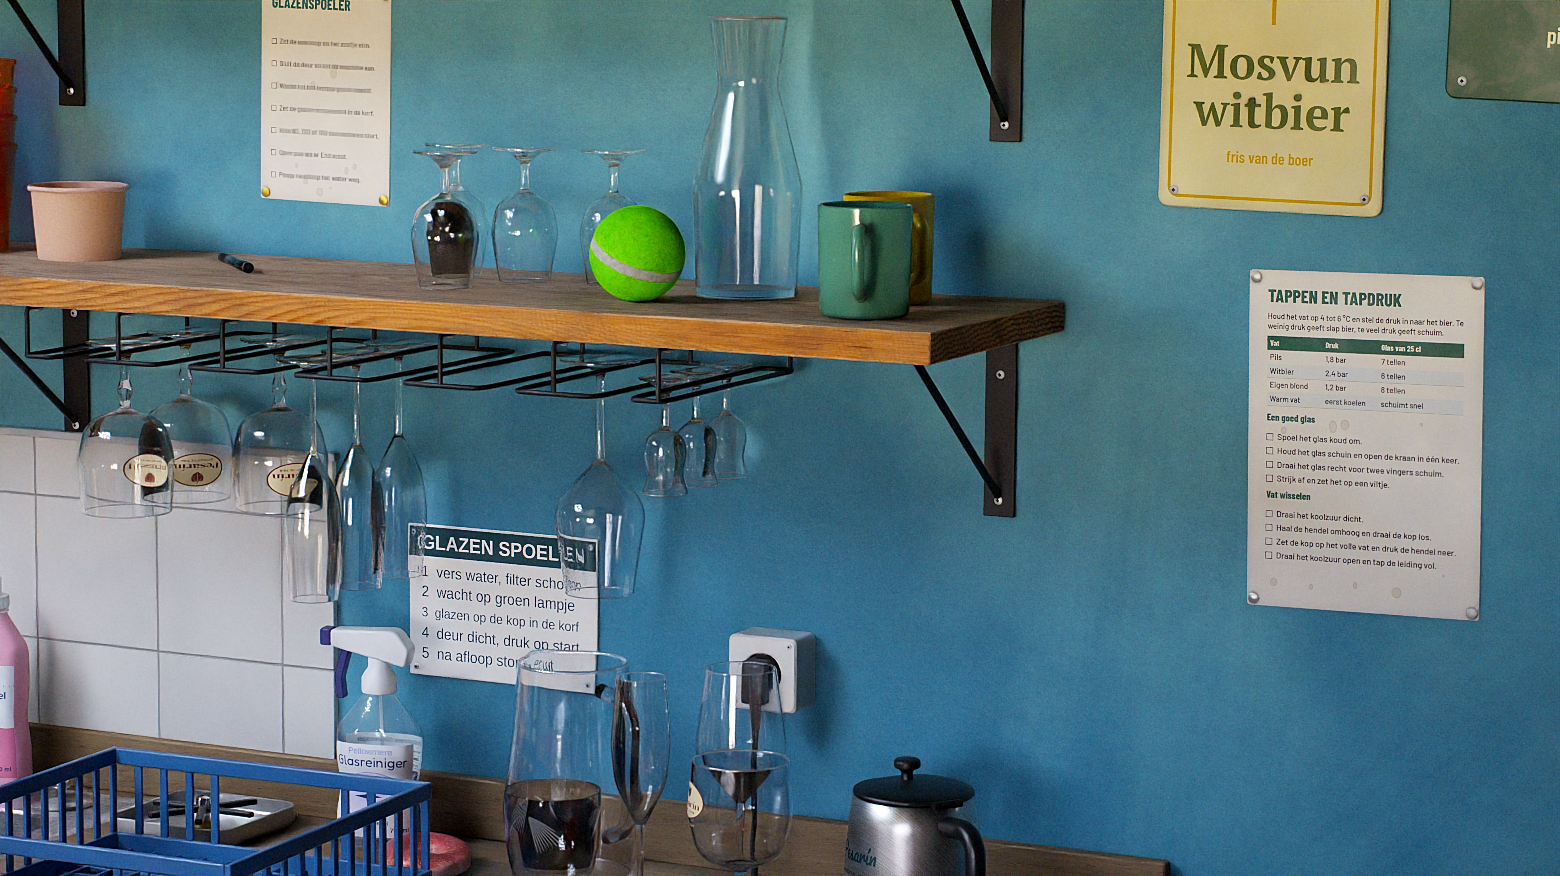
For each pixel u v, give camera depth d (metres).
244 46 3.858
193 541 3.945
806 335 3.289
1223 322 3.443
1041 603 3.552
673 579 3.717
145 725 3.999
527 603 3.787
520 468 3.777
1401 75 3.345
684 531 3.706
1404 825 3.425
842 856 3.655
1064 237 3.499
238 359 3.660
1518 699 3.366
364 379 3.499
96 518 3.995
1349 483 3.408
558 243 3.728
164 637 3.975
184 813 3.835
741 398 3.662
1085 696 3.544
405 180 3.795
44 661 4.046
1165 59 3.431
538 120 3.722
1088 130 3.477
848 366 3.609
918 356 3.246
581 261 3.720
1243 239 3.425
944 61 3.530
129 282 3.592
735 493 3.677
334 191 3.830
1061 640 3.548
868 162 3.575
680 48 3.646
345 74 3.808
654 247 3.421
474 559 3.807
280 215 3.863
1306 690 3.450
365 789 3.631
